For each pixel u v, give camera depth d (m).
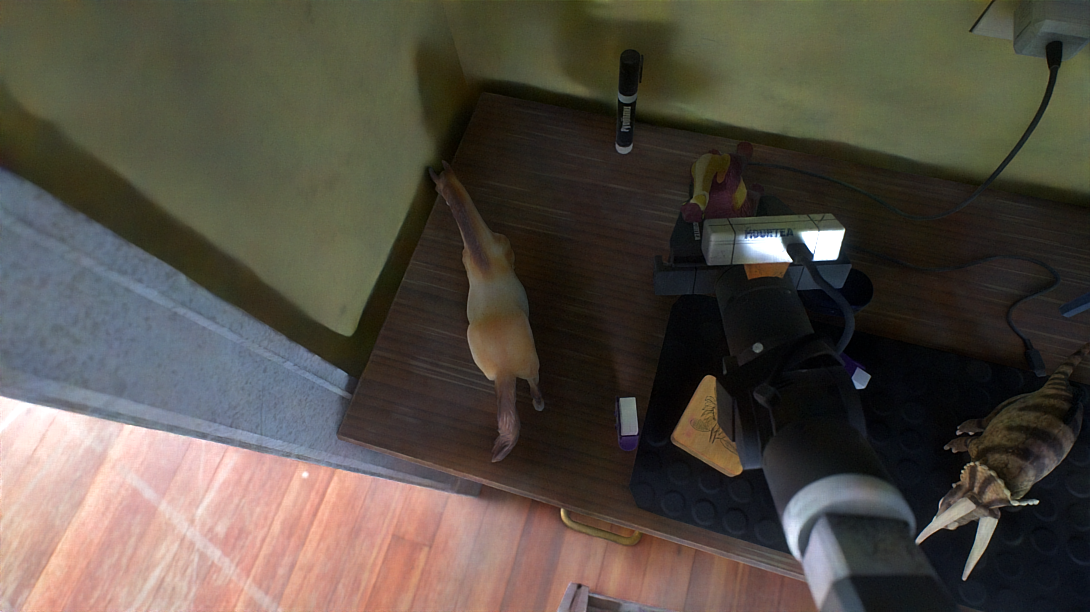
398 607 1.132
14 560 1.209
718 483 0.479
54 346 0.267
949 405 0.491
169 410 0.343
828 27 0.487
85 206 0.282
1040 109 0.390
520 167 0.616
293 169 0.425
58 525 1.231
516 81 0.662
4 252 0.237
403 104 0.557
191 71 0.321
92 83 0.271
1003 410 0.436
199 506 1.229
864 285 0.511
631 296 0.552
